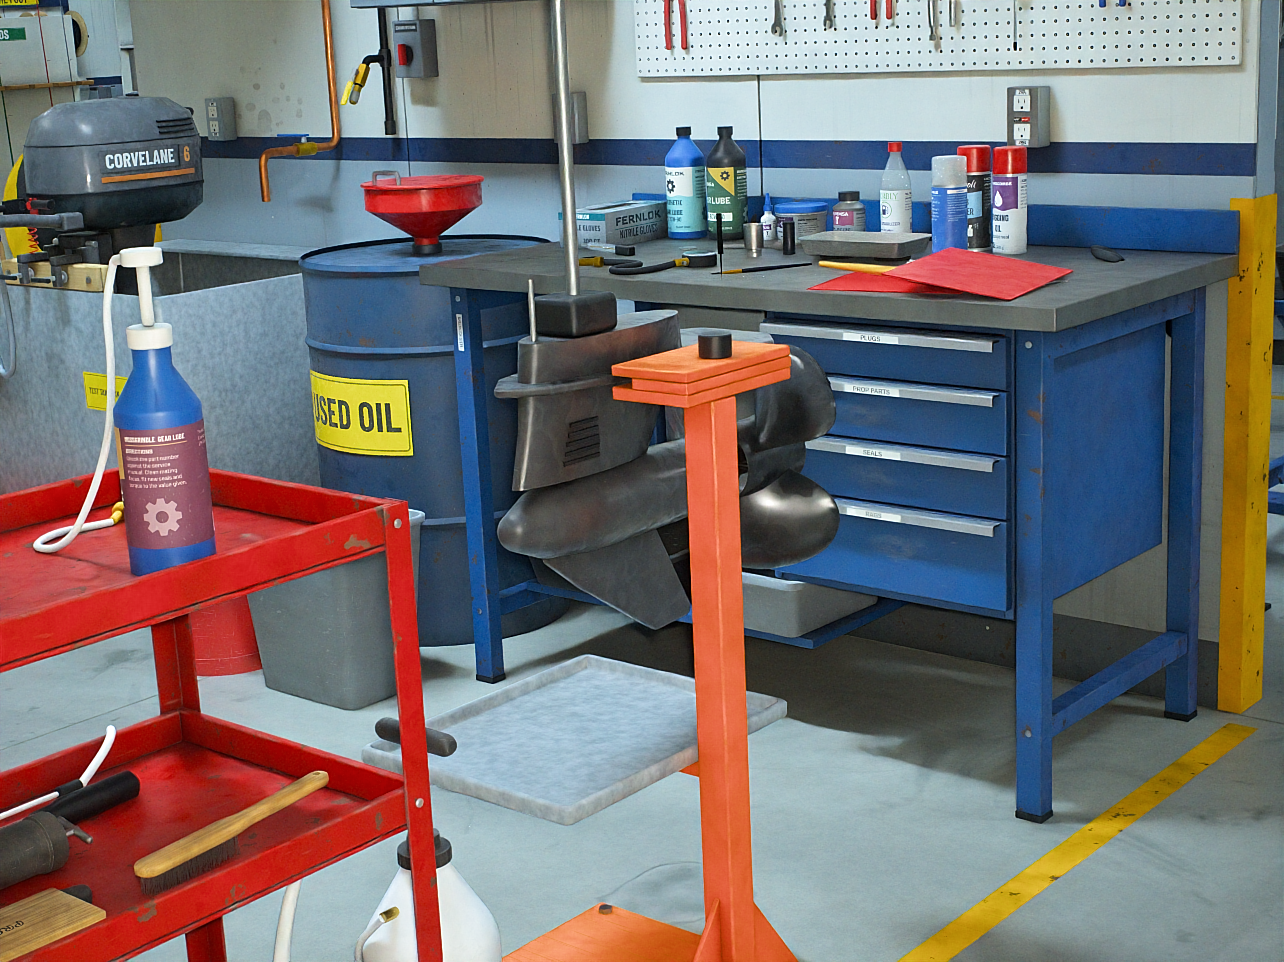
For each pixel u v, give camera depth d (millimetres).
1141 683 3896
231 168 5401
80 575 1941
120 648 4511
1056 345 3170
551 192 4646
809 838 3306
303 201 5234
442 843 2376
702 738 2581
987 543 3253
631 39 4391
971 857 3203
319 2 5029
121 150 4612
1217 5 3493
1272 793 3400
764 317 4313
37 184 4635
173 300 4455
